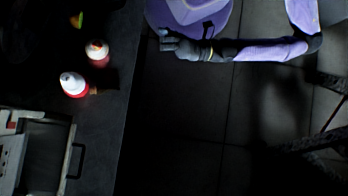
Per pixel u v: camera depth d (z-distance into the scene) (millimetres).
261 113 1868
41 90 836
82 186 833
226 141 1812
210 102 1815
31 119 785
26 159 773
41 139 784
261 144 1781
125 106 873
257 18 1918
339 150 1353
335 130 1362
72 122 816
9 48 708
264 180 1835
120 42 886
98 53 820
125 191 1682
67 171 787
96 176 842
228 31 1875
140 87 1747
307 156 1585
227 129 1820
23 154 690
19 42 729
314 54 1970
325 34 1998
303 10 811
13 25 674
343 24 2030
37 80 836
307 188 1834
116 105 869
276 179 1849
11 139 564
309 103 1934
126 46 889
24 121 631
